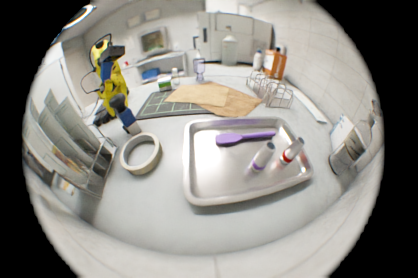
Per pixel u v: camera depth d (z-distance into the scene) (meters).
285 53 0.440
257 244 0.102
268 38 0.486
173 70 0.368
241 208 0.141
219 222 0.131
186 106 0.298
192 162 0.187
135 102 0.355
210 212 0.141
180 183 0.170
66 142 0.086
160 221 0.131
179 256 0.093
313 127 0.244
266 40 0.504
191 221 0.133
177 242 0.113
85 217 0.106
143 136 0.219
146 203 0.148
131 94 0.417
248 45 0.568
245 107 0.292
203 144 0.216
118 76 0.184
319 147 0.195
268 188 0.137
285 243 0.073
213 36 0.532
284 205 0.133
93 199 0.137
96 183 0.157
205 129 0.239
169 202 0.151
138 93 0.410
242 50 0.608
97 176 0.167
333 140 0.192
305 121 0.261
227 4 0.615
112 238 0.093
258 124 0.242
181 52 1.550
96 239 0.058
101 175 0.170
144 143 0.225
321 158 0.175
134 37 1.228
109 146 0.220
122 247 0.075
